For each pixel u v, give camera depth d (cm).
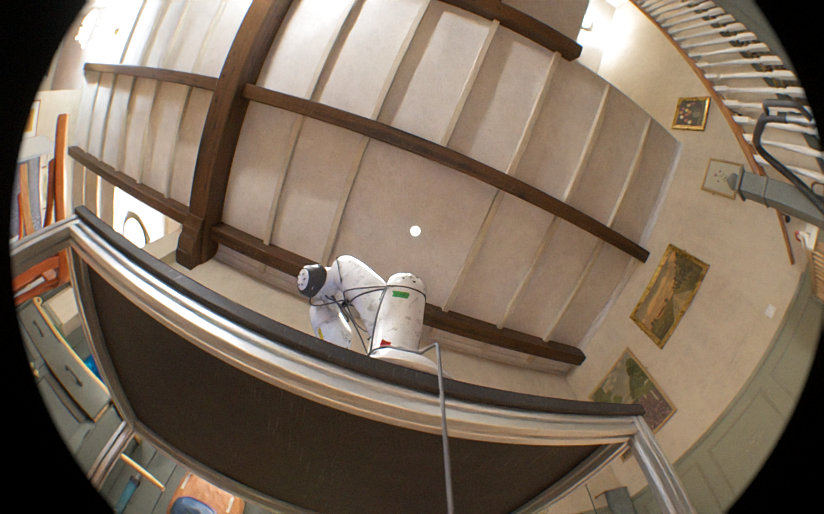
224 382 38.2
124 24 155.9
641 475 130.8
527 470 46.5
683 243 195.0
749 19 45.4
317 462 44.9
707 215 171.6
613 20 380.5
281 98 195.0
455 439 41.3
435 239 249.3
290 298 249.4
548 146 224.8
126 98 193.3
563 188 235.6
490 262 256.0
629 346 220.9
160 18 166.4
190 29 178.8
